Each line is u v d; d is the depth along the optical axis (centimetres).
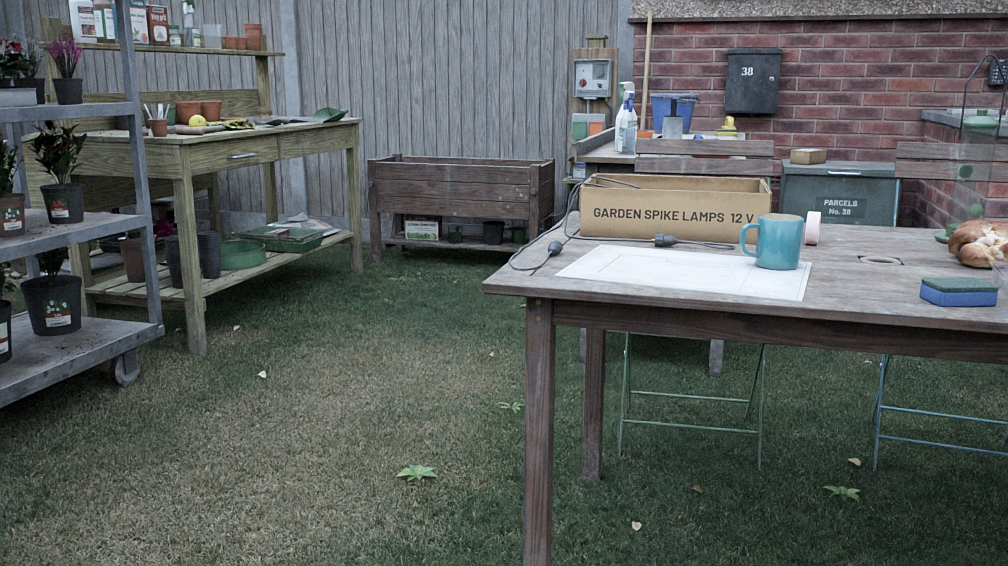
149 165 303.8
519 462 233.1
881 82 432.4
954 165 237.7
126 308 383.4
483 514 205.1
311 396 281.8
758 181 195.9
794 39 439.2
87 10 312.3
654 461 233.4
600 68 440.8
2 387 234.2
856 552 190.3
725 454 238.7
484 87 494.8
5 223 243.5
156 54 552.4
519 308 384.5
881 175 399.0
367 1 502.3
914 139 434.5
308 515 204.9
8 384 236.4
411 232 474.4
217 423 257.2
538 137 492.8
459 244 465.6
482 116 499.5
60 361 255.4
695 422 259.1
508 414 267.4
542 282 142.2
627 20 460.8
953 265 156.3
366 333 347.9
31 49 262.0
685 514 203.9
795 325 136.2
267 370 303.2
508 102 493.0
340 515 204.7
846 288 139.8
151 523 201.8
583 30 471.2
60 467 229.3
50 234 250.2
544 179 449.2
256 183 554.4
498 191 444.0
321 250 506.8
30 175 349.0
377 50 508.3
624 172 292.3
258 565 183.9
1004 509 208.4
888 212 403.2
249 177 555.3
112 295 330.9
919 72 426.4
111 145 306.4
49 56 306.0
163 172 302.8
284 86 531.4
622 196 178.6
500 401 276.1
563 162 492.3
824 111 443.4
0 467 229.1
